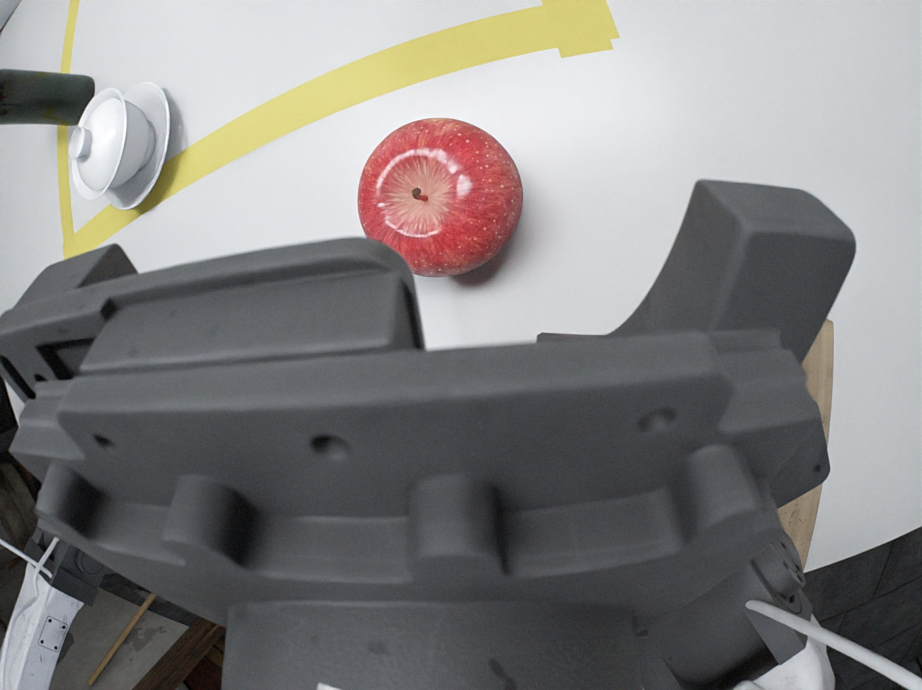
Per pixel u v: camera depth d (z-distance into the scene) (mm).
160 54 273
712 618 131
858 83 171
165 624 1190
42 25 296
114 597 1337
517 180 206
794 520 248
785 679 101
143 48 275
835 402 233
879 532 243
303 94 260
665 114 218
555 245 254
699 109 212
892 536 240
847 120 183
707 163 220
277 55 255
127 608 1268
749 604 122
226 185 291
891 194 186
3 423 2020
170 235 314
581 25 212
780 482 235
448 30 230
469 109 243
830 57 173
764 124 203
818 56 176
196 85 274
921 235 185
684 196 229
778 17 176
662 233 238
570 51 219
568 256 254
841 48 167
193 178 295
